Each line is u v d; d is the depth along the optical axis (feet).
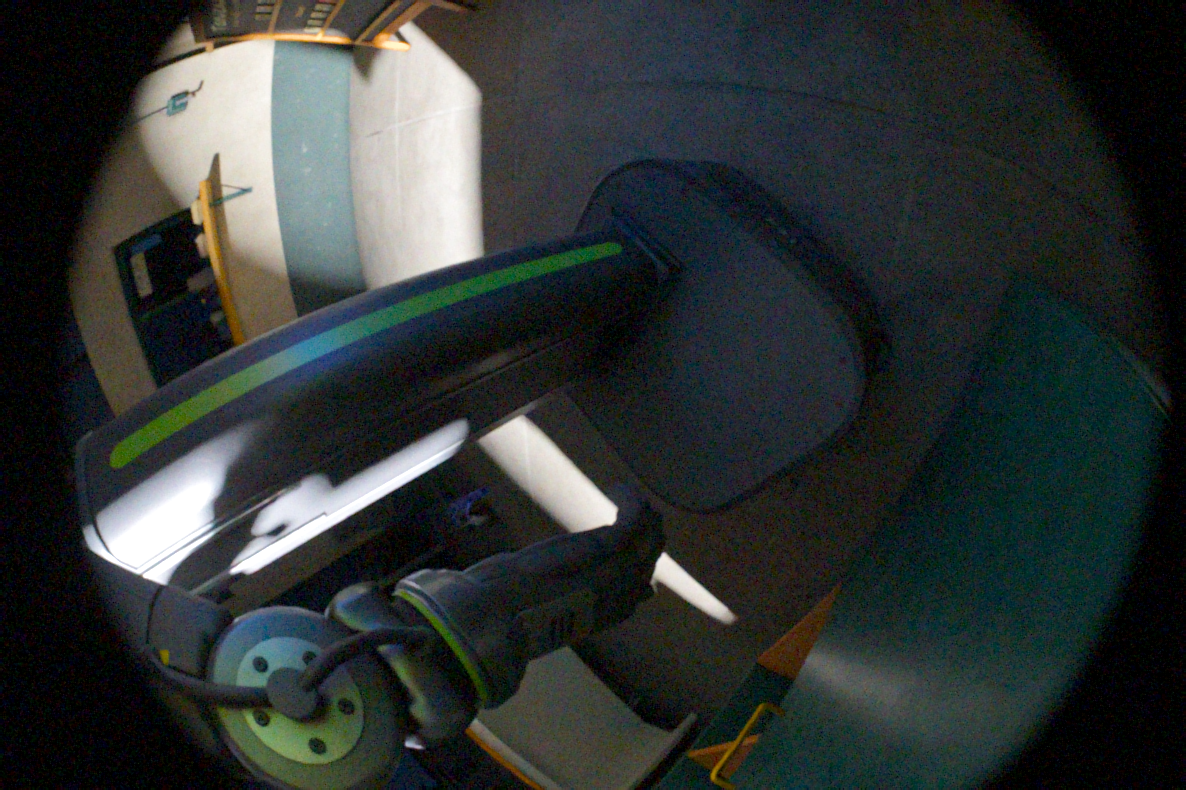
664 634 4.596
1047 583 0.296
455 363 0.957
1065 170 0.669
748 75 1.590
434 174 3.903
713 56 1.643
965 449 1.043
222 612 0.209
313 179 5.410
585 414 2.292
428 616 0.363
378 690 0.246
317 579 19.421
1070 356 0.458
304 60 3.864
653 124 2.094
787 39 1.345
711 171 1.419
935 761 0.258
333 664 0.216
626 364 1.911
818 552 2.507
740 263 1.330
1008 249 1.083
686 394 1.739
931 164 1.208
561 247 1.302
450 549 12.416
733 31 1.489
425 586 0.398
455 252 4.177
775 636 3.168
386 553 22.610
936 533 0.973
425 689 0.288
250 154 4.075
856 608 1.356
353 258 6.916
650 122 2.099
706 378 1.633
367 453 0.920
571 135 2.514
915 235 1.421
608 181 1.548
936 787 0.198
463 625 0.365
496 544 7.719
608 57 2.028
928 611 0.715
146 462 0.376
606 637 6.060
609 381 2.039
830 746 0.643
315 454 0.736
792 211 1.701
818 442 1.382
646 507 0.677
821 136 1.523
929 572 0.861
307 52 3.803
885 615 0.997
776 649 2.785
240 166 4.020
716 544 3.216
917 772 0.273
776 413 1.468
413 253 4.995
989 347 1.104
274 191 4.856
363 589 0.351
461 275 1.046
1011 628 0.331
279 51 3.335
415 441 1.088
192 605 0.183
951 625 0.554
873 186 1.467
